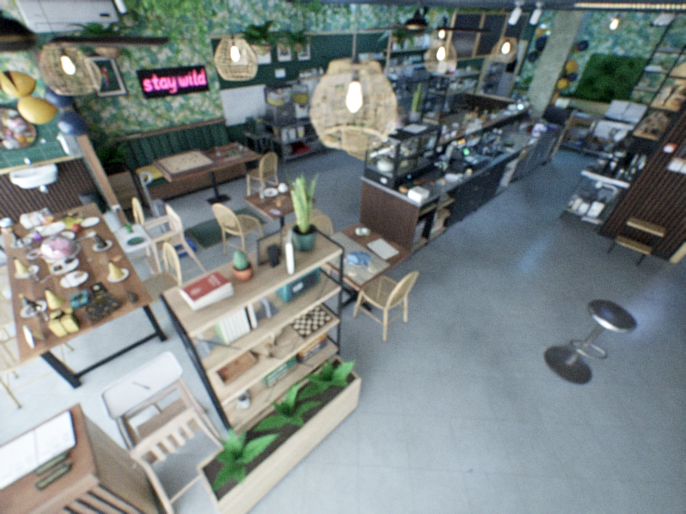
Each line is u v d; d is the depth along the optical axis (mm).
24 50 1331
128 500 1685
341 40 6886
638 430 2620
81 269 2863
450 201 4425
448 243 4654
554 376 2992
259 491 2094
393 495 2233
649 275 4185
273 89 5819
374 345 3220
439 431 2578
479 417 2674
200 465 1929
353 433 2551
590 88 7529
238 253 1558
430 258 4365
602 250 4604
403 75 8607
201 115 5657
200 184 5643
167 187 5274
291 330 2234
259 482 2017
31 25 3707
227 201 5491
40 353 2257
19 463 1465
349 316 3514
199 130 5653
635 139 4124
